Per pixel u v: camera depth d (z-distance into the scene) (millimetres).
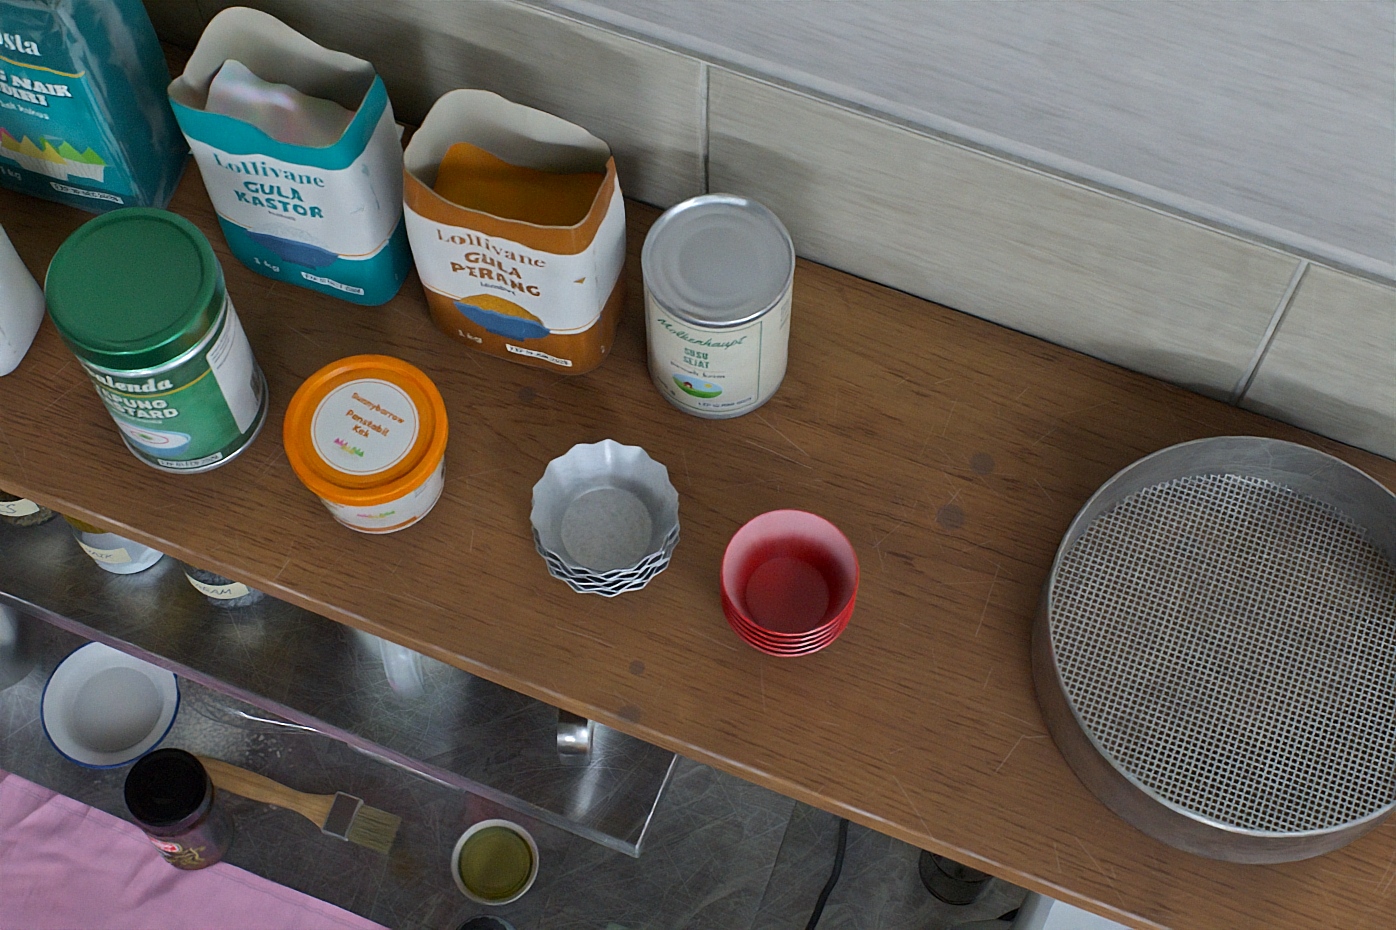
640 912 1692
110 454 1040
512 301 998
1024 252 1005
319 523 1022
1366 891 938
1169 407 1048
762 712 978
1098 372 1057
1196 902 937
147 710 1786
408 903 1714
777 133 999
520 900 1715
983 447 1039
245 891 1718
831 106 963
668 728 975
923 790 961
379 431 980
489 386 1055
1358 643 992
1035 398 1051
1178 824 922
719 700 981
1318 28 799
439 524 1022
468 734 1308
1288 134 861
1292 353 990
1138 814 939
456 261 978
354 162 964
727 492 1029
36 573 1358
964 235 1013
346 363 995
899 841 1735
